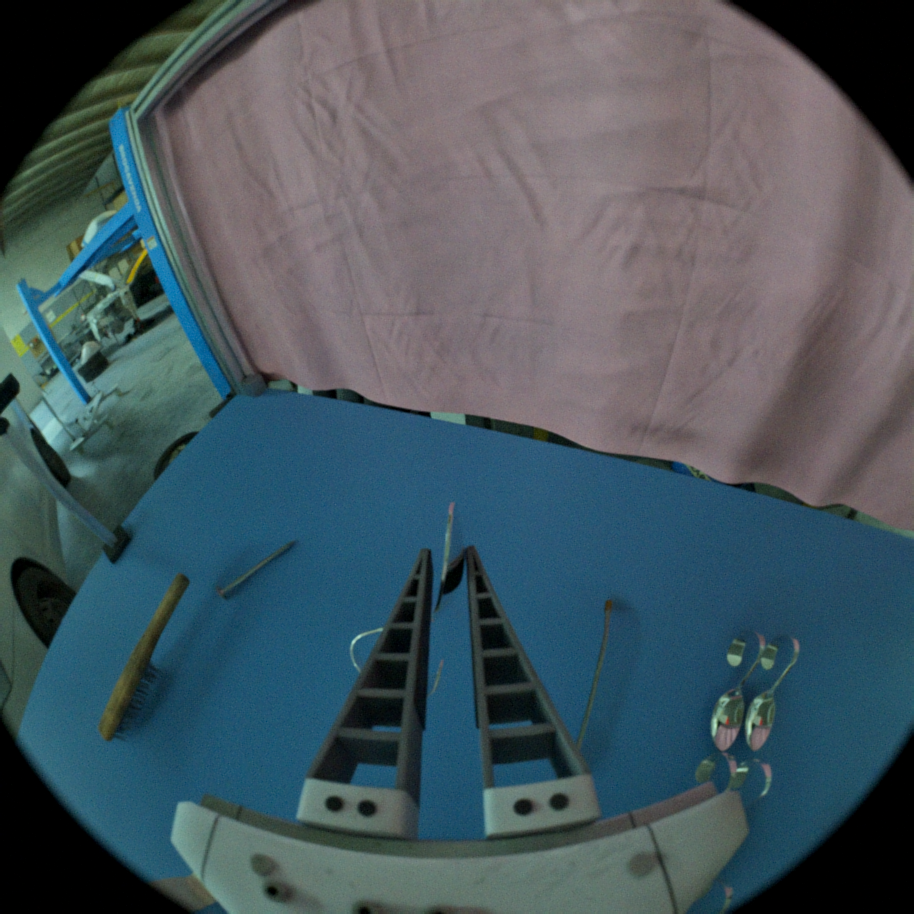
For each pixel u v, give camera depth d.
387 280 0.386
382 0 0.120
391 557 0.374
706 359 0.305
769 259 0.200
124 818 0.111
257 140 0.277
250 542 0.400
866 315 0.165
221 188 0.337
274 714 0.254
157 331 4.396
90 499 1.694
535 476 0.431
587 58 0.138
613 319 0.314
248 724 0.244
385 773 0.219
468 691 0.271
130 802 0.133
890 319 0.144
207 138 0.268
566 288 0.322
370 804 0.051
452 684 0.276
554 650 0.288
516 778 0.210
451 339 0.431
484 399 0.491
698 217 0.208
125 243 2.983
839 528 0.296
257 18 0.113
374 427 0.525
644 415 0.385
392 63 0.183
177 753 0.204
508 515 0.397
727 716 0.203
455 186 0.283
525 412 0.478
